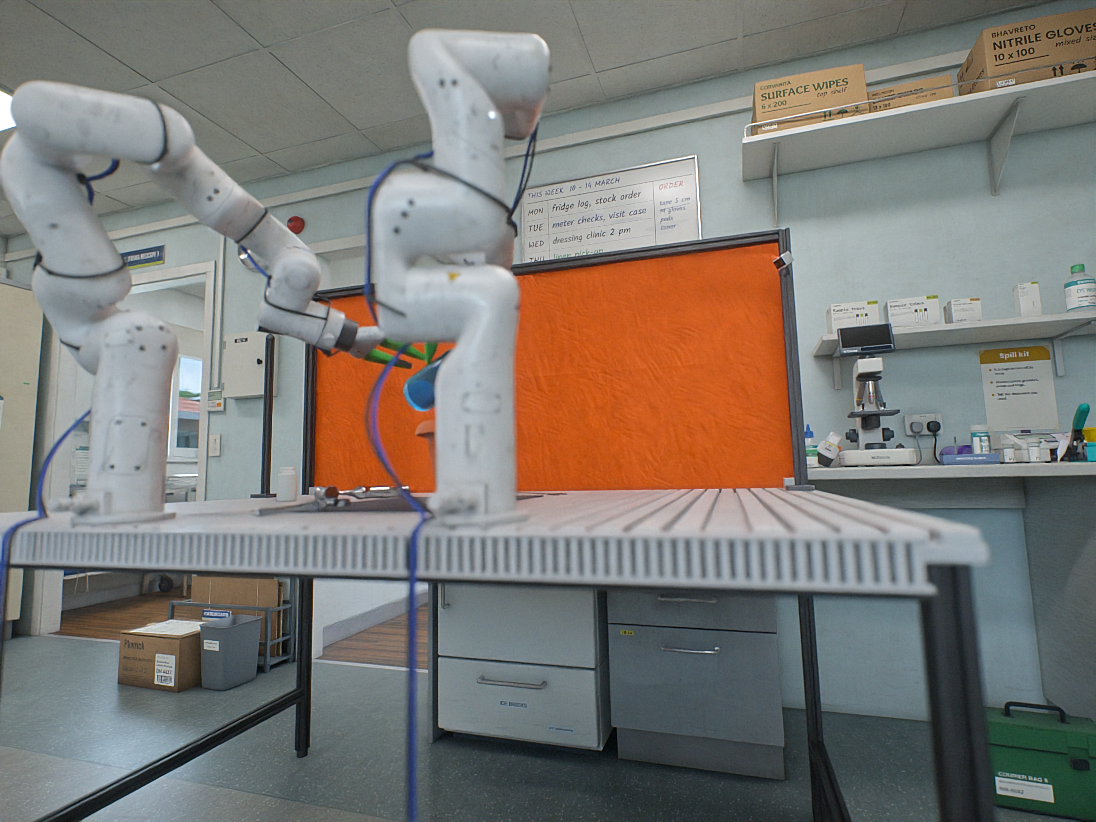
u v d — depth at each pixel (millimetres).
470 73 705
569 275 1853
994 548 2057
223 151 3035
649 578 535
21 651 3197
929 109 1992
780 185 2414
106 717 2268
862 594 516
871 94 2154
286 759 1894
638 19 2213
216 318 3332
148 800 1669
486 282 686
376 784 1727
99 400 836
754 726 1674
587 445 1779
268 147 3009
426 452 1945
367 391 2037
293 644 2914
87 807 1278
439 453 684
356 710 2279
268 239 1034
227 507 1206
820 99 2127
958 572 496
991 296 2136
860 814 1523
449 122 663
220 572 722
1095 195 2067
